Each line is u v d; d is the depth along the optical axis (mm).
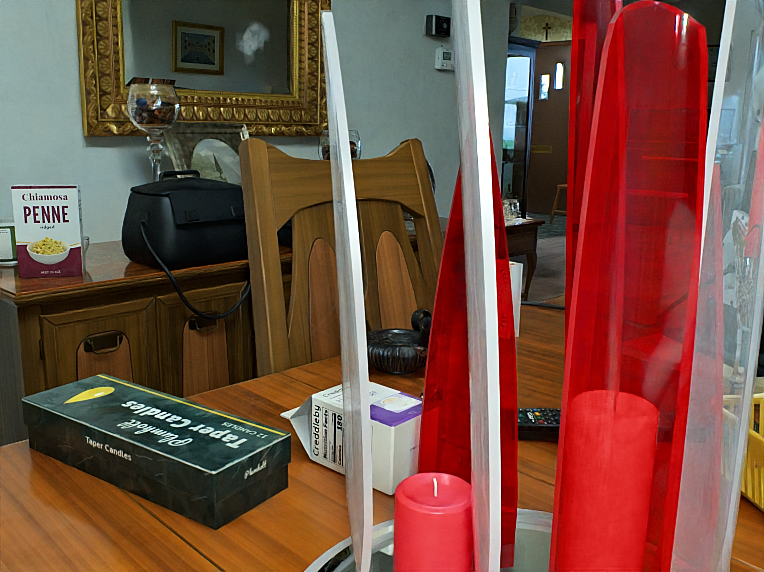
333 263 1150
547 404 884
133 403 720
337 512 629
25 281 1466
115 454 653
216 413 699
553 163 9034
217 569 544
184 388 1686
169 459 610
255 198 1049
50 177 1843
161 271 1589
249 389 919
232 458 605
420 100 2822
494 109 3185
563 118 8853
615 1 444
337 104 397
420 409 678
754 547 584
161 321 1609
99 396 736
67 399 726
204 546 575
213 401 877
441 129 2942
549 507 643
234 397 891
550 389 936
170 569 543
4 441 1563
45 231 1484
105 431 655
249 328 1817
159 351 1618
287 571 544
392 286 1231
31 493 650
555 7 6698
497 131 3226
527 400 896
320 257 1133
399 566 443
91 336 1498
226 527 603
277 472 653
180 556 560
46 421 708
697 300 324
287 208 1089
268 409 855
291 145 2394
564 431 323
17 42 1735
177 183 1624
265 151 1069
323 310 1130
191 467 596
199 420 682
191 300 1659
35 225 1476
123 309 1538
